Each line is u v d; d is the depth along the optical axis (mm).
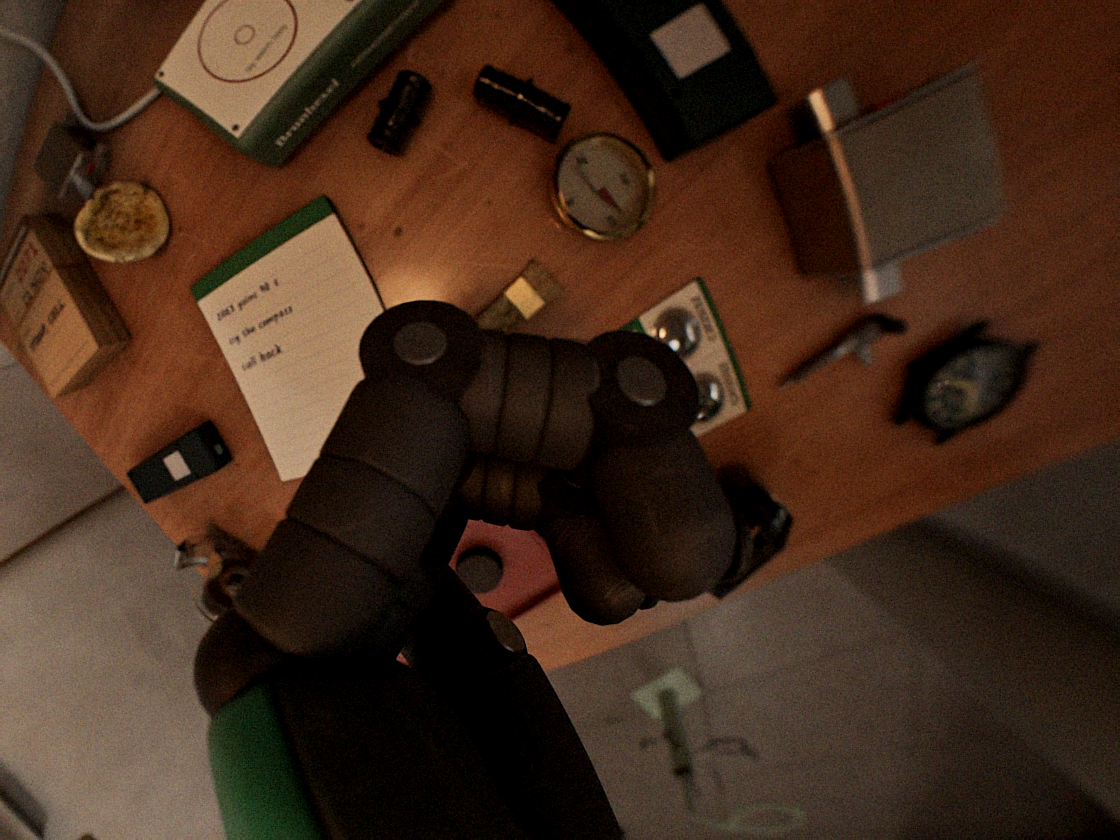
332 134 130
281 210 171
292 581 51
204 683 55
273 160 143
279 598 51
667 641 511
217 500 317
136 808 1054
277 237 175
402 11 60
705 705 412
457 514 65
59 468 1555
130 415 337
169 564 1610
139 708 1249
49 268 257
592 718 743
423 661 73
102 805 1020
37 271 268
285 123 118
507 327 128
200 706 1342
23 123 237
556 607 160
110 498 1650
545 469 51
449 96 86
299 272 179
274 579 54
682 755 357
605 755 715
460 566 187
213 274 211
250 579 58
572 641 156
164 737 1227
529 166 83
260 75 100
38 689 1143
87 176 217
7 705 1073
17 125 236
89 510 1566
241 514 307
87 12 141
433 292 145
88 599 1383
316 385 207
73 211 258
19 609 1252
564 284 100
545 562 155
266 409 237
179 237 219
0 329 412
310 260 171
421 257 140
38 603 1293
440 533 65
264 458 266
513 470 55
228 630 56
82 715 1158
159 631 1437
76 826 951
